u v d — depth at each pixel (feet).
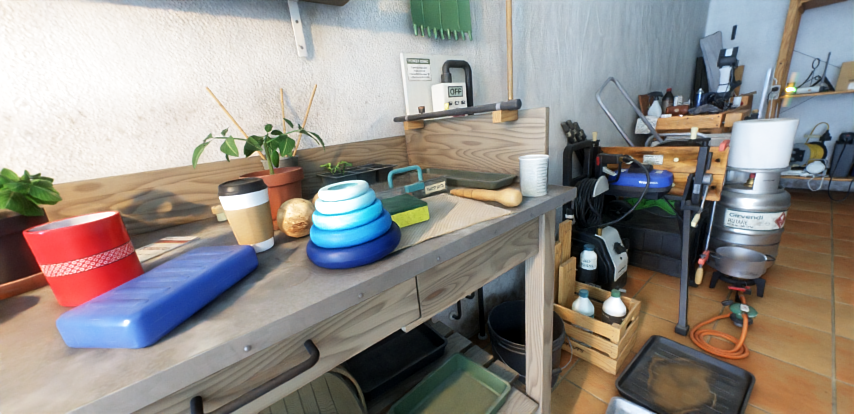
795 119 4.855
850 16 8.281
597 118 6.438
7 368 0.855
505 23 4.217
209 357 0.843
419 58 3.340
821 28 8.679
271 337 0.941
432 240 1.425
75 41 1.859
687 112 7.134
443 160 2.943
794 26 8.057
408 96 3.334
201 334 0.911
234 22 2.334
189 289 0.992
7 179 1.313
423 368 3.035
